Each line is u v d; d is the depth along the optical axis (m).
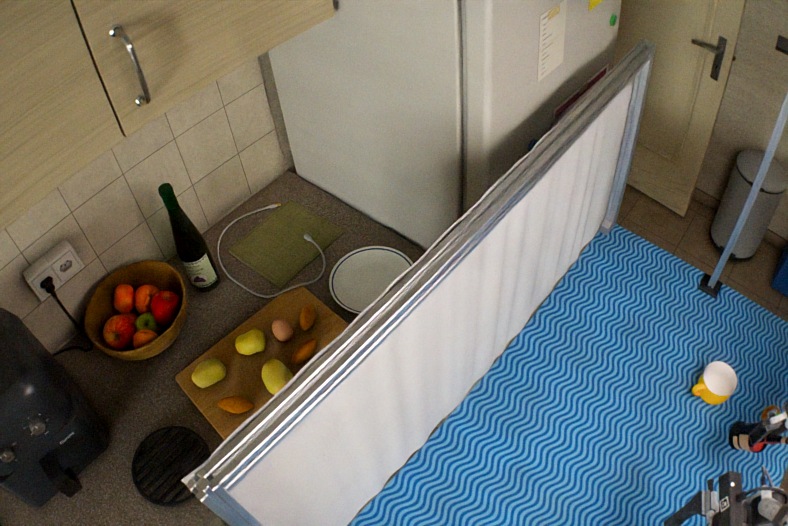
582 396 1.230
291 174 1.607
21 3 0.577
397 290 0.734
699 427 1.130
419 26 0.926
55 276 1.142
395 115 1.134
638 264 1.455
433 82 0.995
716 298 1.351
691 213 2.574
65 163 0.759
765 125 2.076
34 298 1.162
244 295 1.339
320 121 1.347
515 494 1.102
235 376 1.171
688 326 1.309
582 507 1.060
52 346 1.261
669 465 1.086
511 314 1.246
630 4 2.092
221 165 1.431
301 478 0.817
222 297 1.341
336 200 1.519
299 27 0.973
